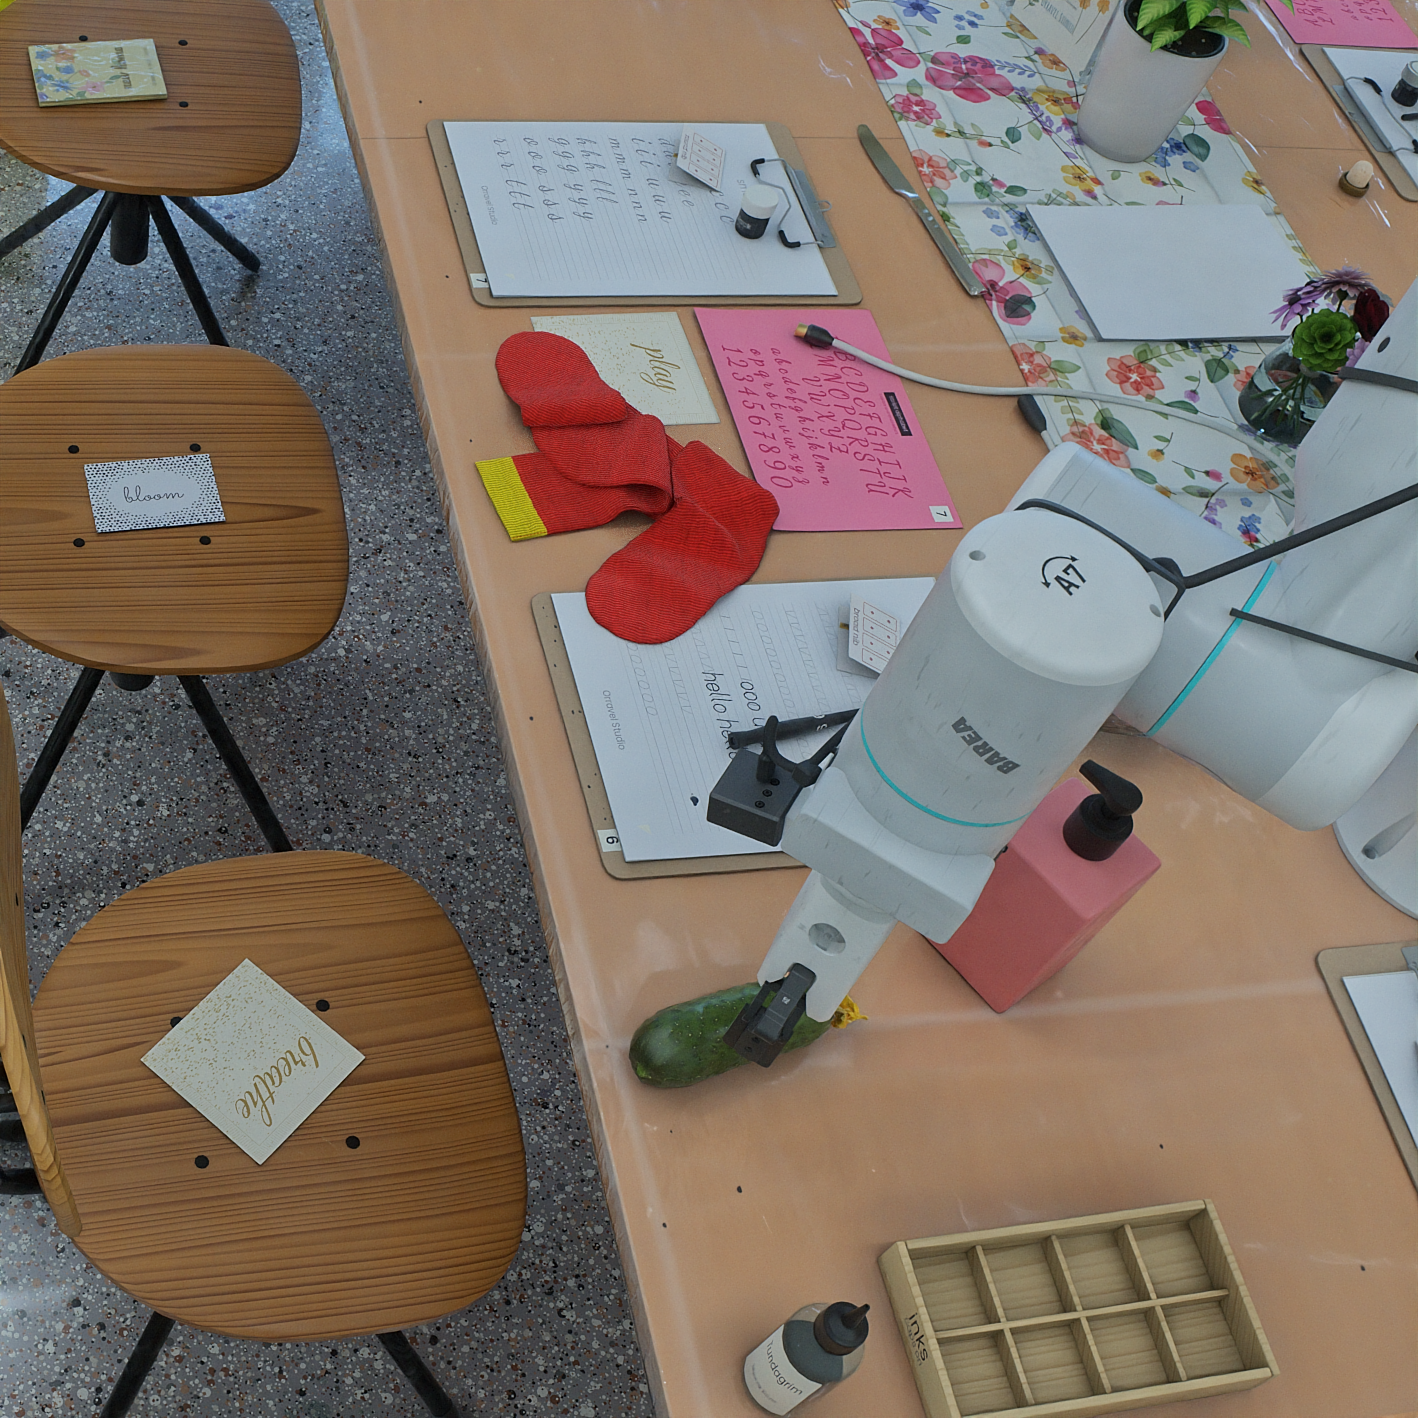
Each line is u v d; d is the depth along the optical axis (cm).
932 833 87.1
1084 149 165.1
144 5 218.0
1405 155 168.0
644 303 149.7
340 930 151.4
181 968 148.9
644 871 120.9
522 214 154.4
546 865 121.2
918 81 168.8
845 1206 109.6
